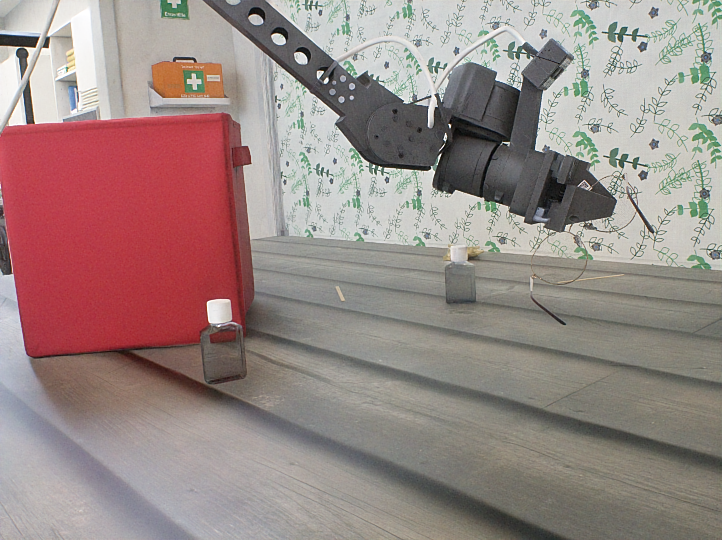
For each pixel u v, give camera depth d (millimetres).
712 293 973
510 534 396
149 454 540
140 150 817
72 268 829
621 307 925
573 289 1059
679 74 1139
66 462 532
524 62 1364
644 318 860
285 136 2013
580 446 507
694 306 905
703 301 929
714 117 1108
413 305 1017
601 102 1254
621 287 1052
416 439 539
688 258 1176
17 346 911
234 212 845
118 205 823
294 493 463
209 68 3312
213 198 835
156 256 838
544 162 621
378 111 642
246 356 801
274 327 933
